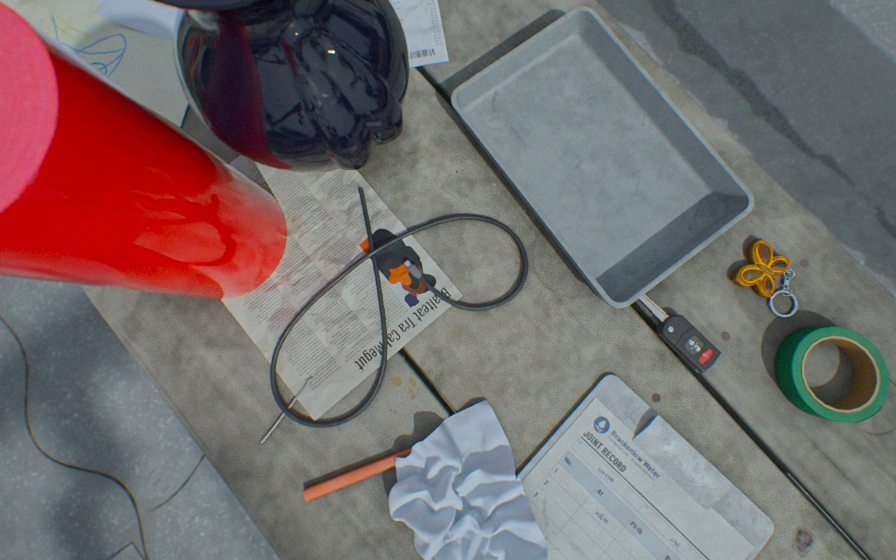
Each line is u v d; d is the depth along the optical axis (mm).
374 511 417
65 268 247
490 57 490
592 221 458
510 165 467
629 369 441
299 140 321
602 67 484
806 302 452
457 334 444
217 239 334
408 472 419
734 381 439
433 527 380
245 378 435
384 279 450
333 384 433
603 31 455
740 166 474
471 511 416
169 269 311
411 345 442
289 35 276
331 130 320
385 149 473
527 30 496
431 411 432
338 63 301
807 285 455
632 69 453
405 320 444
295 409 431
